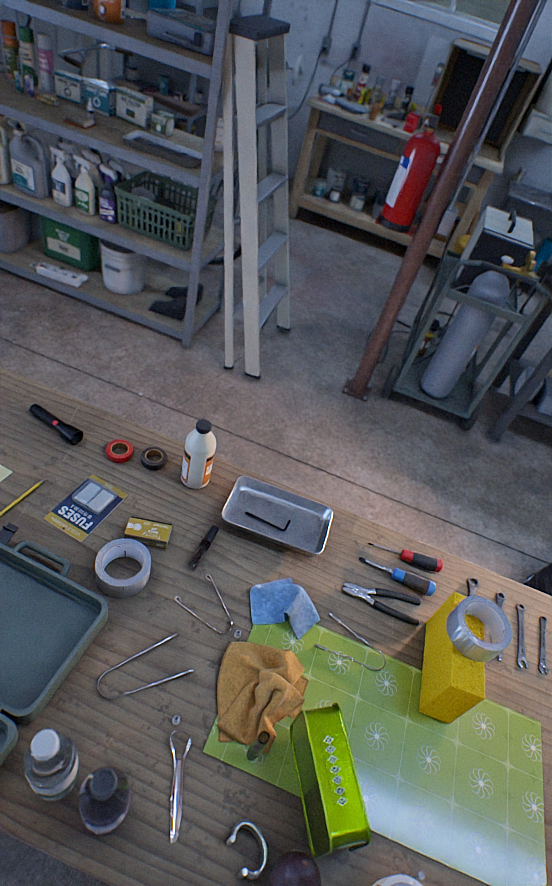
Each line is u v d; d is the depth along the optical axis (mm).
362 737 941
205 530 1170
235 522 1185
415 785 906
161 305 2989
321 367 3117
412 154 2131
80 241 2964
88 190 2629
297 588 1069
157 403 2612
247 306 2629
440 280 2870
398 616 1116
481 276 2493
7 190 2713
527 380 2727
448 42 3885
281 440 2624
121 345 2855
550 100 3684
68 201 2715
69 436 1231
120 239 2647
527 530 2570
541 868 862
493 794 924
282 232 2834
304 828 832
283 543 1150
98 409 1348
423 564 1210
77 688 898
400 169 2198
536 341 3936
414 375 3040
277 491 1250
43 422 1280
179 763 854
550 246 4268
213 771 858
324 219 4628
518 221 2789
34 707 823
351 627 1086
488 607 980
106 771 659
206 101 4682
